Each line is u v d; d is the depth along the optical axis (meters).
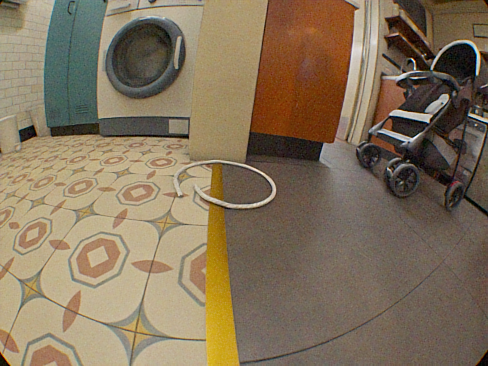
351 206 0.428
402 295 0.163
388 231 0.328
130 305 0.140
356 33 1.291
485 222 0.351
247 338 0.135
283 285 0.206
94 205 0.281
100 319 0.107
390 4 0.795
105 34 0.488
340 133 1.878
